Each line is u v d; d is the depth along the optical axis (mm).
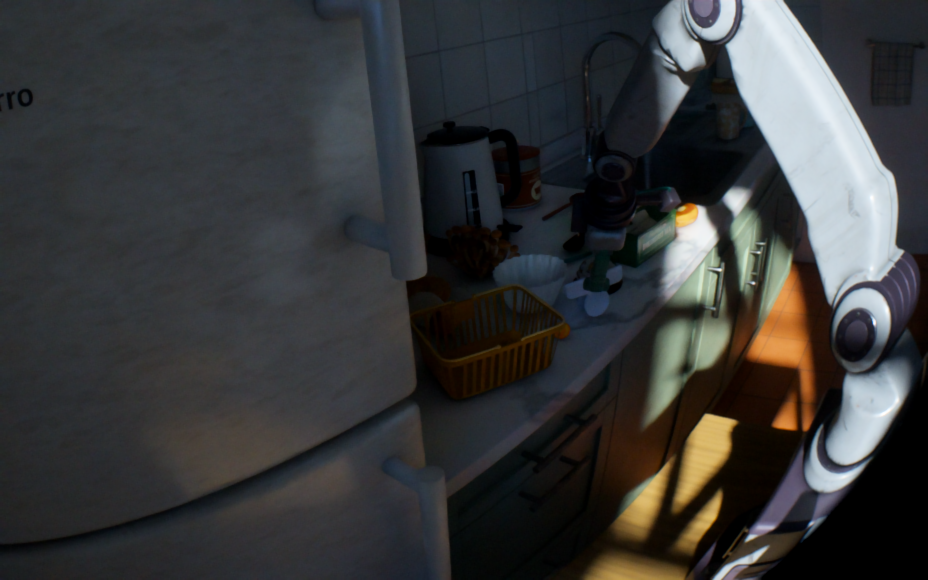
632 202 656
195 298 329
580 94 1734
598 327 781
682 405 1115
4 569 203
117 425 292
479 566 657
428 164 1146
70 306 281
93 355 287
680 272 878
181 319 323
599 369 710
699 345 1120
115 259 299
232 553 334
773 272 1665
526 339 664
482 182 1120
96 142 293
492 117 1474
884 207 271
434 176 1136
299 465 382
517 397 659
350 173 399
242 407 347
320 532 387
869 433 196
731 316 1320
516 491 671
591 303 810
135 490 293
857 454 197
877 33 1806
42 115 274
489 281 995
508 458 660
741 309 1368
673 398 1075
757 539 225
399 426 436
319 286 385
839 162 308
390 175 348
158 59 315
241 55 347
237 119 347
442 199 1126
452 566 601
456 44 1386
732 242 1190
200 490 323
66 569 243
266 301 360
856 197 289
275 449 362
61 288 278
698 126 1731
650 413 987
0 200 258
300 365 376
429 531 391
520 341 662
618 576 391
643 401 944
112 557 271
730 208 1074
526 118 1563
